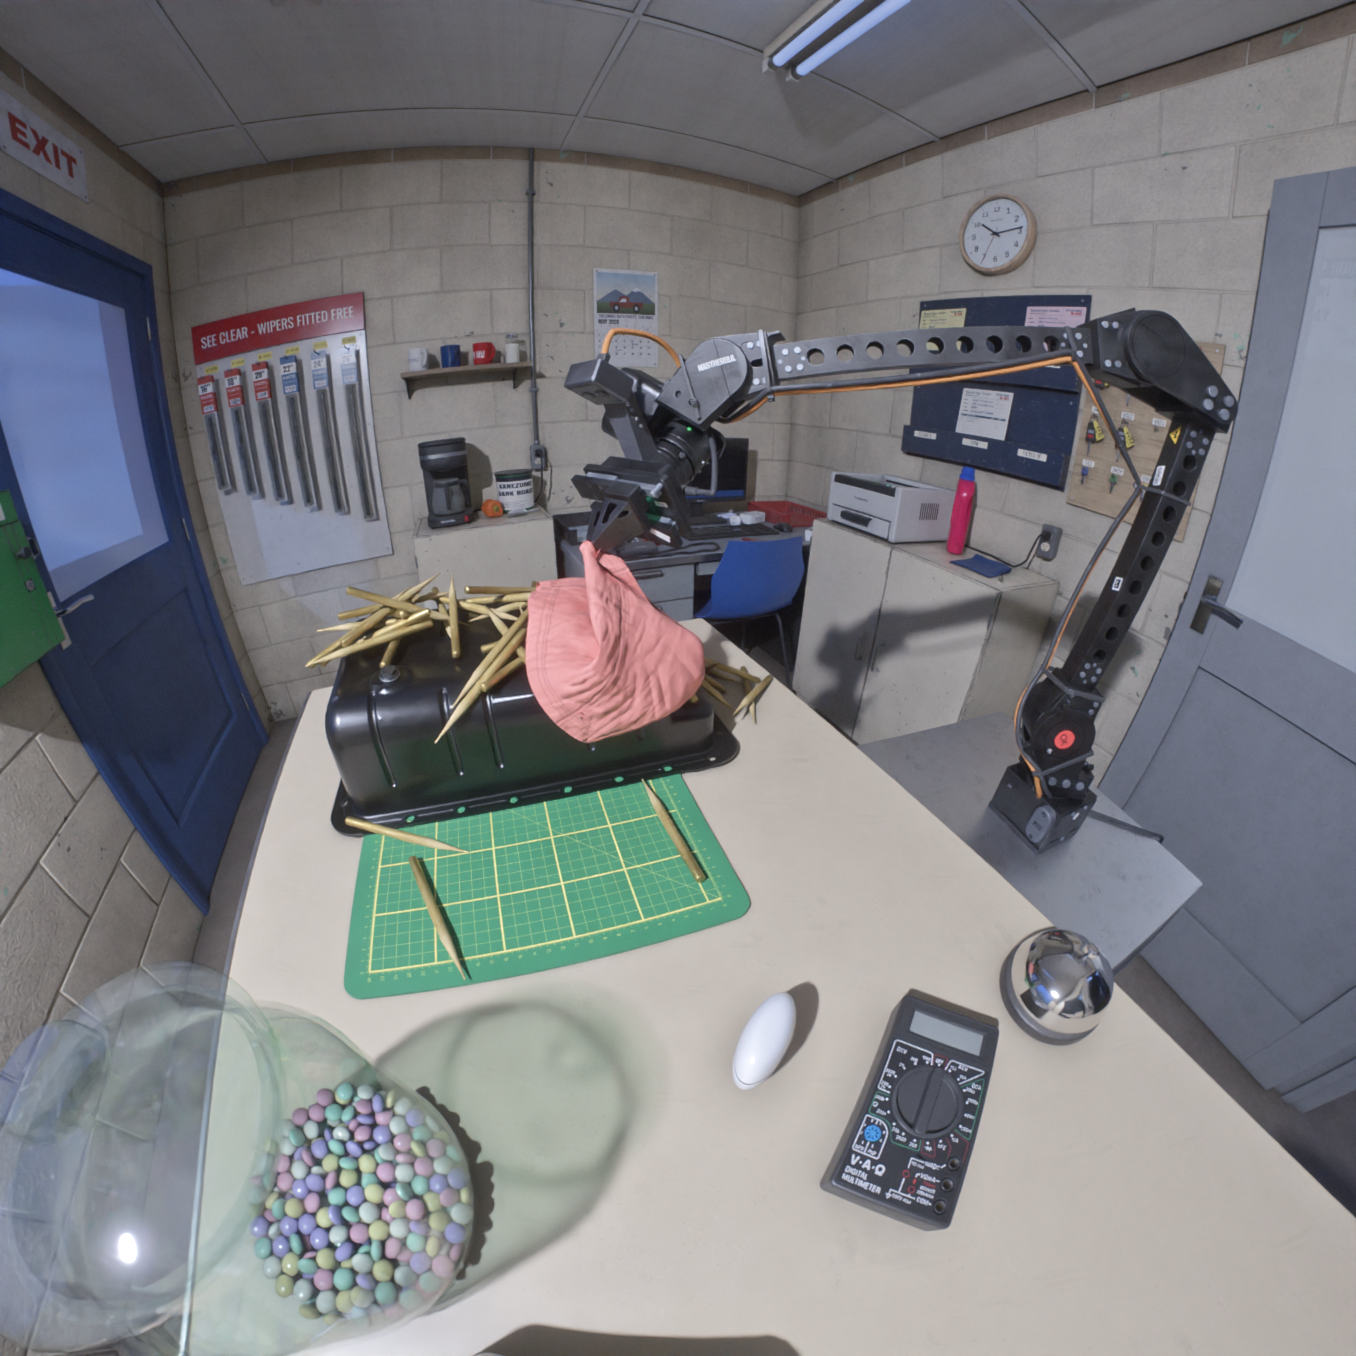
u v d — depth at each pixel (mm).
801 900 347
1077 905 412
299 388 1441
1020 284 1112
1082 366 291
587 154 1420
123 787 878
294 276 1253
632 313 1877
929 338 337
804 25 625
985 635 1264
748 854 389
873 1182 160
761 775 475
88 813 729
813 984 286
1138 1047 200
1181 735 930
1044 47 516
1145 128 543
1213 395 236
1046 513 1329
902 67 747
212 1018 841
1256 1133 122
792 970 297
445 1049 239
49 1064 389
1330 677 537
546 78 896
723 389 398
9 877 455
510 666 414
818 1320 114
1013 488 1420
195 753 1311
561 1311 120
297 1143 157
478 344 1615
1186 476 295
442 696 397
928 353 344
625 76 919
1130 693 1170
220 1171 138
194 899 1069
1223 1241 87
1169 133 505
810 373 388
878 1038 248
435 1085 218
